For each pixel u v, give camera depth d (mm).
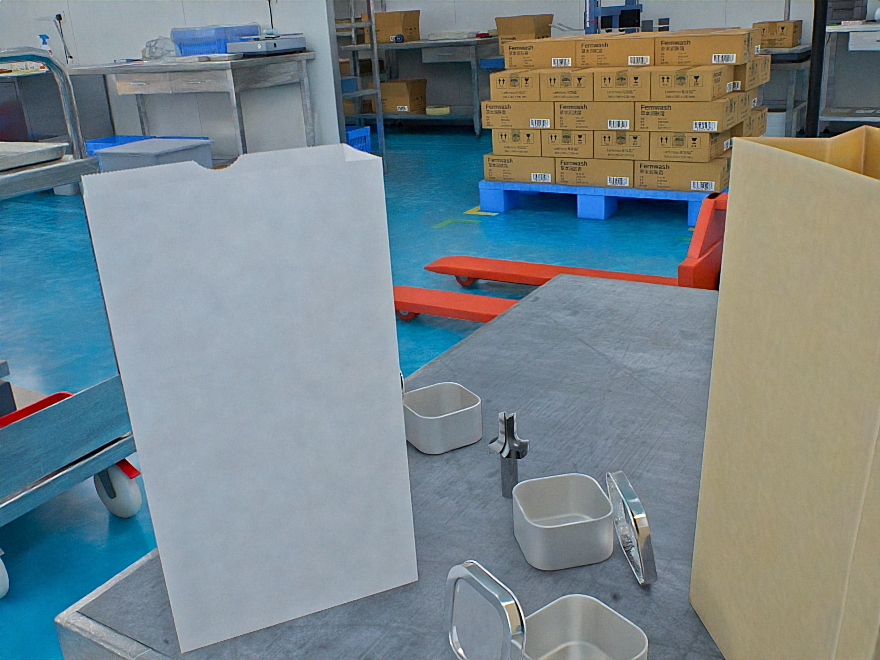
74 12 5852
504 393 812
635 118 3777
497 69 7254
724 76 3720
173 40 5446
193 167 493
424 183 5108
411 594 539
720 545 462
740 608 444
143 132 5761
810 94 2170
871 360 314
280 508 497
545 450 703
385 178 5346
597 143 3910
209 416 462
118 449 1695
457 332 2716
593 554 552
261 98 5219
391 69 7807
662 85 3666
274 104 5181
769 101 6063
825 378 348
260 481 486
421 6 7431
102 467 1668
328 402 488
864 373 319
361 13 7775
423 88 7312
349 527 519
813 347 356
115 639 517
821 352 350
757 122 4165
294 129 5164
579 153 3972
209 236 436
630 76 3726
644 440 708
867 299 313
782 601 396
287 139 5219
